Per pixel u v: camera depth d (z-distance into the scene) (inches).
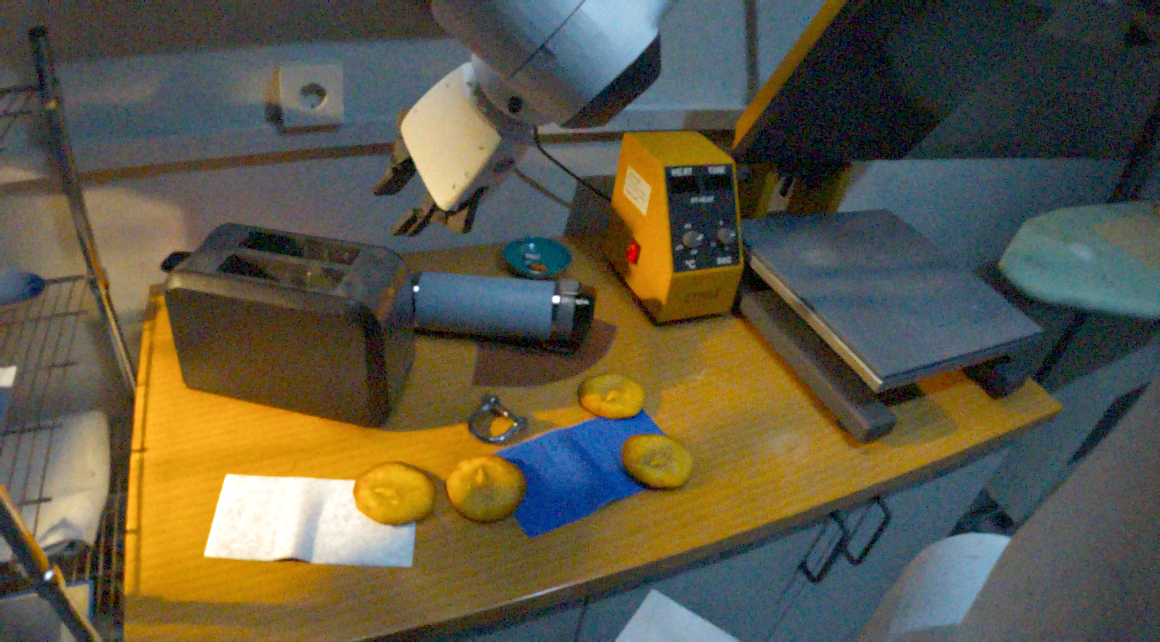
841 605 48.43
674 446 32.96
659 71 17.53
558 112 16.99
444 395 34.59
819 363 37.31
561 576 27.17
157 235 37.29
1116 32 60.09
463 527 28.46
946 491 42.76
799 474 33.18
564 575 27.23
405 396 34.16
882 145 43.65
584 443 33.15
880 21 31.35
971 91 39.94
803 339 38.93
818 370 36.82
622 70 16.04
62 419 38.25
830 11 31.80
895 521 41.79
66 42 29.36
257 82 34.75
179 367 30.85
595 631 33.49
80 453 37.03
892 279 39.95
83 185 33.78
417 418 33.09
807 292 37.40
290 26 33.73
